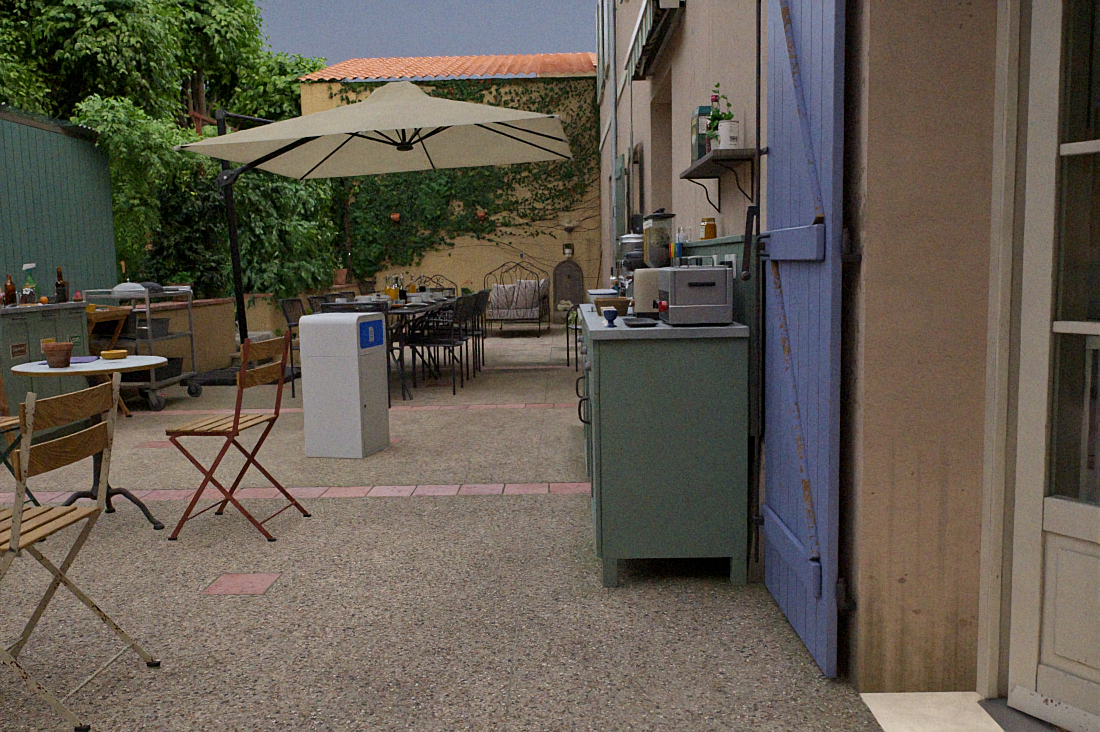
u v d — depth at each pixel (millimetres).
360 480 4957
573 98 17184
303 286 13223
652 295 3578
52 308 6184
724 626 2888
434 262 17556
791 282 2749
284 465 5374
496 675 2580
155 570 3546
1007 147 2204
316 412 5542
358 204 17369
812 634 2601
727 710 2352
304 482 4939
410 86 8995
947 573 2387
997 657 2343
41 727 2341
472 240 17496
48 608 3169
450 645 2789
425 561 3583
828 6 2333
